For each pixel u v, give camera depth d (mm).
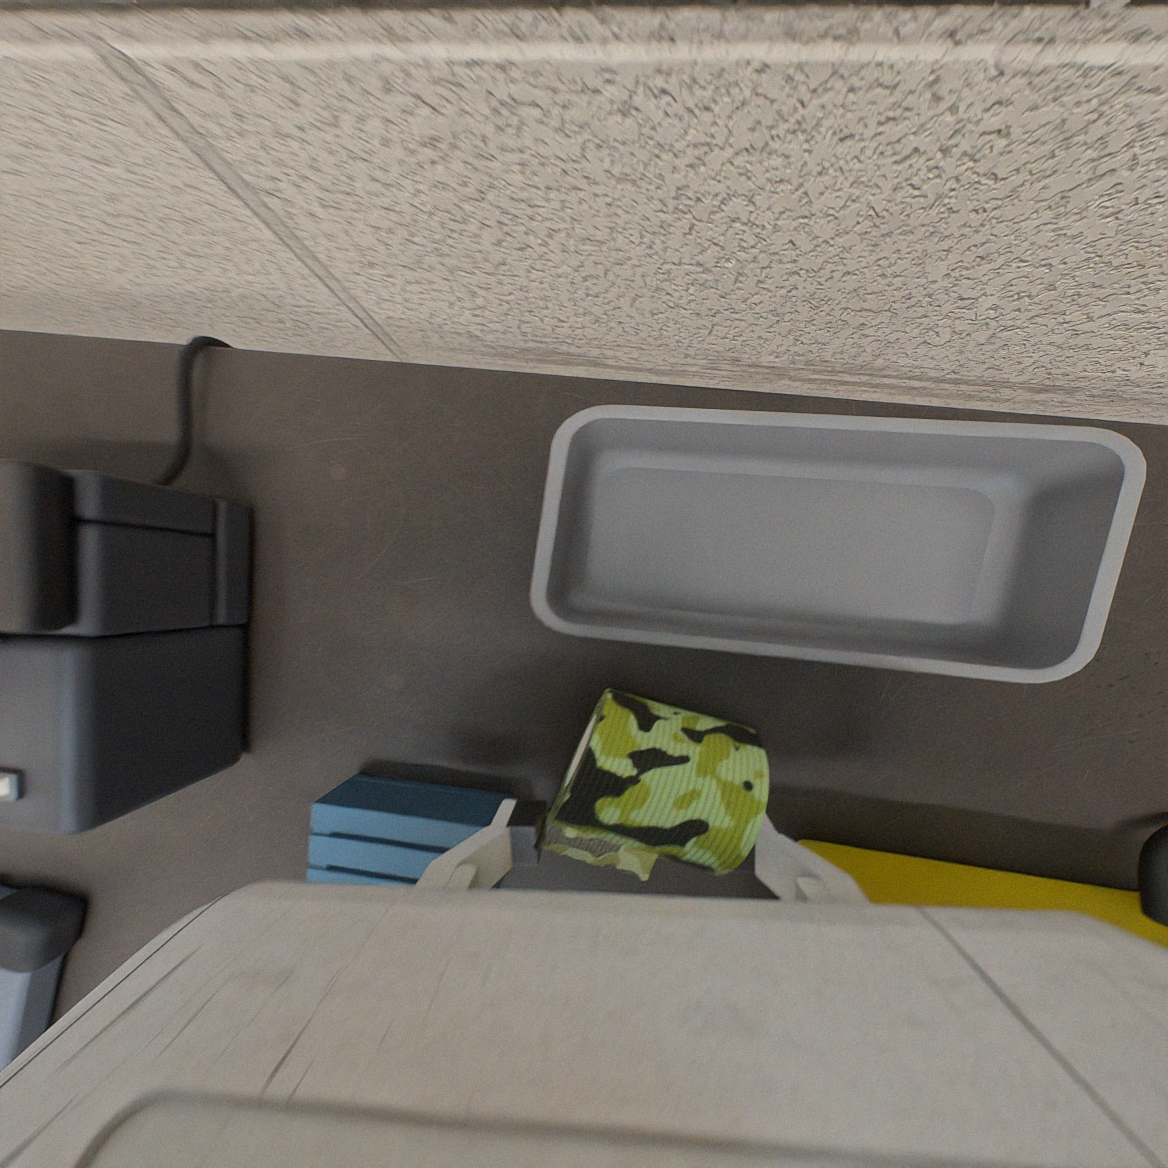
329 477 164
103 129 110
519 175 107
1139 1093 53
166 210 135
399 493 161
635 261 131
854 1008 64
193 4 81
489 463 156
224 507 154
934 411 139
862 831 151
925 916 80
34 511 107
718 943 75
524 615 159
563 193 111
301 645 170
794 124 88
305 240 140
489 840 116
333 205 125
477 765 166
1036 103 80
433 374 156
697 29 75
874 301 134
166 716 141
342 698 170
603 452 145
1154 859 130
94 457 174
